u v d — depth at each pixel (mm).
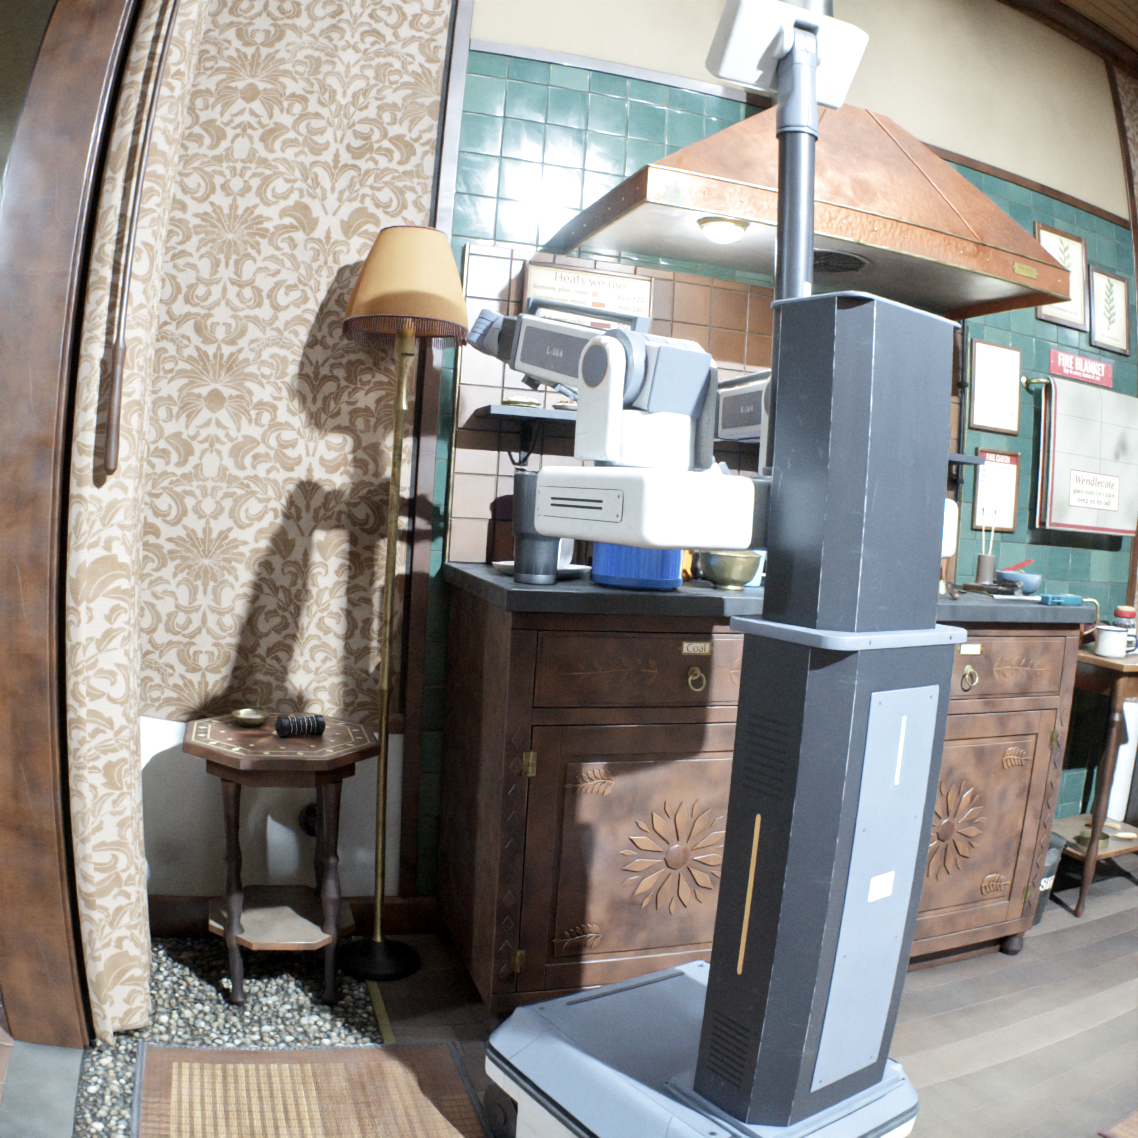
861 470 1123
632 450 1261
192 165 2046
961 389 2644
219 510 2138
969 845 2165
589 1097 1319
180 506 2115
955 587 2566
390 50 2147
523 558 1861
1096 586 2909
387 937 2314
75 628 1536
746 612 1896
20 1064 1469
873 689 1130
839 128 2069
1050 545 2832
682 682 1900
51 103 1441
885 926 1200
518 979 1859
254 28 2046
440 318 1975
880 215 1978
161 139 1569
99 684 1605
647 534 1117
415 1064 1740
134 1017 1662
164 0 1522
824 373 1135
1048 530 2822
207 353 2101
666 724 1903
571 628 1827
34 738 1540
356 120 2144
